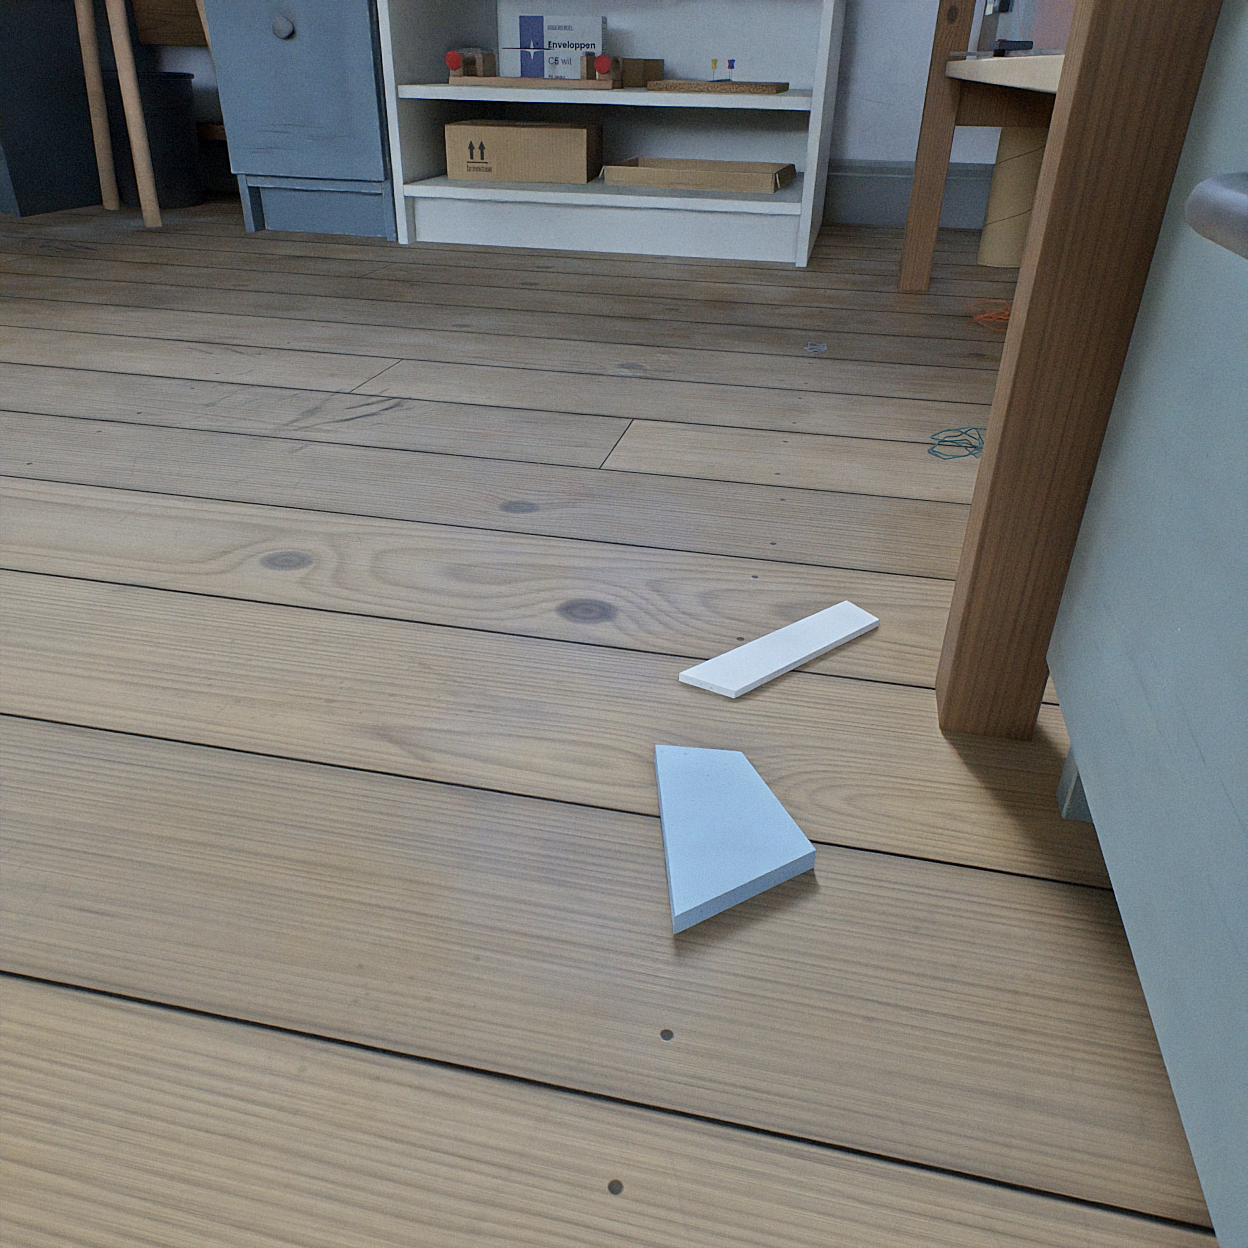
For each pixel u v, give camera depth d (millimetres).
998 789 469
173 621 593
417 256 1699
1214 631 258
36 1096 323
